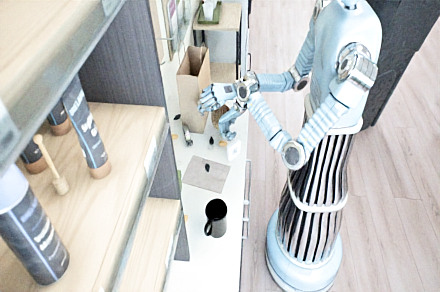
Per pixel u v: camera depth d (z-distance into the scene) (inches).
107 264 19.08
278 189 95.25
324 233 62.80
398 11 76.44
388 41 82.42
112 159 24.51
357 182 96.31
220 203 46.33
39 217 16.17
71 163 24.37
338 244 73.04
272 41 151.61
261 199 93.06
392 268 79.31
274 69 136.49
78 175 23.59
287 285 72.29
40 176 23.65
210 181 53.06
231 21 86.94
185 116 59.21
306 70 58.05
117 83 27.59
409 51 90.50
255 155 104.42
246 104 49.53
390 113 115.87
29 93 11.74
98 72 27.15
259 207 91.29
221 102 52.81
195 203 50.59
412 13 79.17
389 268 79.32
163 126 28.48
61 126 25.91
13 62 11.50
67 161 24.52
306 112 53.52
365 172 98.70
